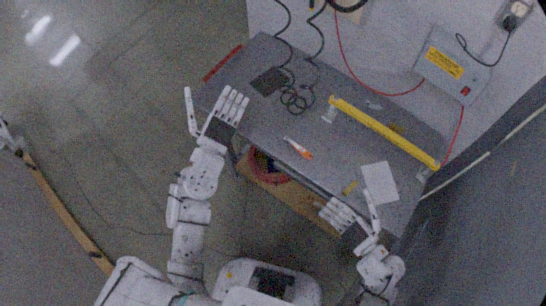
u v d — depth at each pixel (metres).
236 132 1.004
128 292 0.359
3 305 0.648
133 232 1.721
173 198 0.636
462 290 0.529
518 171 0.557
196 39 2.401
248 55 1.137
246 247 1.688
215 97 1.053
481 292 0.445
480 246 0.576
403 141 0.860
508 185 0.584
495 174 0.704
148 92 2.171
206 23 2.489
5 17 2.985
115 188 1.844
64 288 1.031
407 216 0.859
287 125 1.000
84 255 1.516
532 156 0.509
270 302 0.252
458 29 0.614
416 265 0.927
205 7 2.595
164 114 2.081
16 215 1.163
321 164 0.939
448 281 0.630
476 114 0.784
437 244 0.870
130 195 1.824
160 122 2.053
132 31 2.497
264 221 1.753
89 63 2.349
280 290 1.073
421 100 0.934
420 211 1.292
